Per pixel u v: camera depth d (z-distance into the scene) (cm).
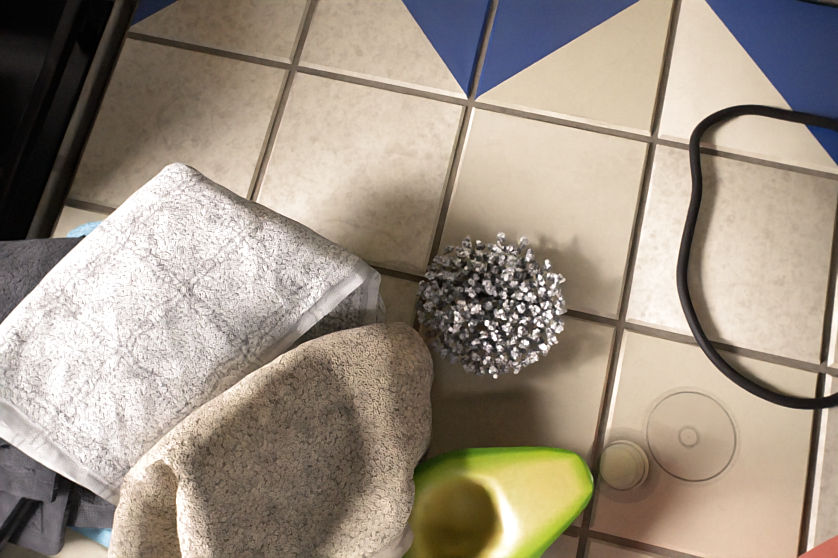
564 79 48.1
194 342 36.9
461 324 44.4
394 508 37.4
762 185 46.1
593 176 46.5
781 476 41.9
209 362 37.0
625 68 48.2
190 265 37.6
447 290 45.0
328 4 49.9
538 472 39.4
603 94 47.8
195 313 37.2
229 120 48.0
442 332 42.6
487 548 39.5
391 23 49.4
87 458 35.9
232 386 37.6
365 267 39.7
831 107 47.2
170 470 35.2
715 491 41.8
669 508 41.6
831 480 41.8
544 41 48.8
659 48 48.5
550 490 39.2
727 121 47.1
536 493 39.2
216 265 37.8
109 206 47.0
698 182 45.6
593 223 45.7
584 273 45.0
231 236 38.1
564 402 43.2
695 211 45.2
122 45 49.8
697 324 43.5
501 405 43.3
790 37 48.4
